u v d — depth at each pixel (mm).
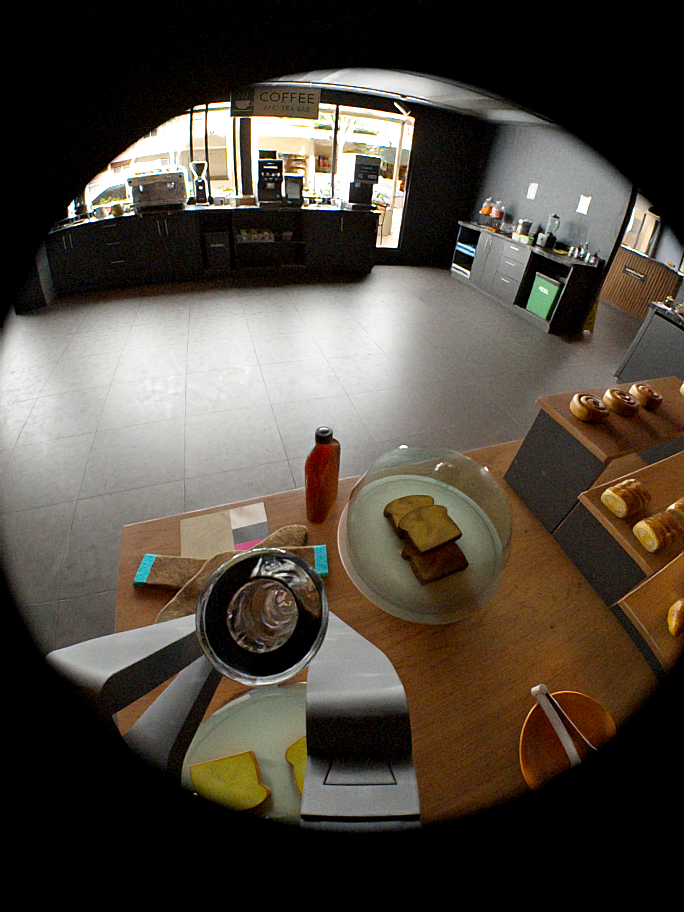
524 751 391
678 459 689
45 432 1991
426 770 390
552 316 3987
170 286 4159
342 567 606
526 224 4288
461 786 374
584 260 3857
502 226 4718
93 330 3108
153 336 3074
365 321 3746
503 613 566
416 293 4710
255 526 649
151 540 601
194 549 598
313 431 2257
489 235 4611
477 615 561
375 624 536
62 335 3005
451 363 3191
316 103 2750
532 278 4296
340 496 726
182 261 4129
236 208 3919
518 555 657
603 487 596
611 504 550
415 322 3873
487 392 2860
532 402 2821
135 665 67
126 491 1736
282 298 4060
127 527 614
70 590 1303
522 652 517
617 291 5677
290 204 4246
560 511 666
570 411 611
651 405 658
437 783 378
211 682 100
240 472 1925
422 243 5745
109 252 3694
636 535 512
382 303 4245
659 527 487
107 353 2786
